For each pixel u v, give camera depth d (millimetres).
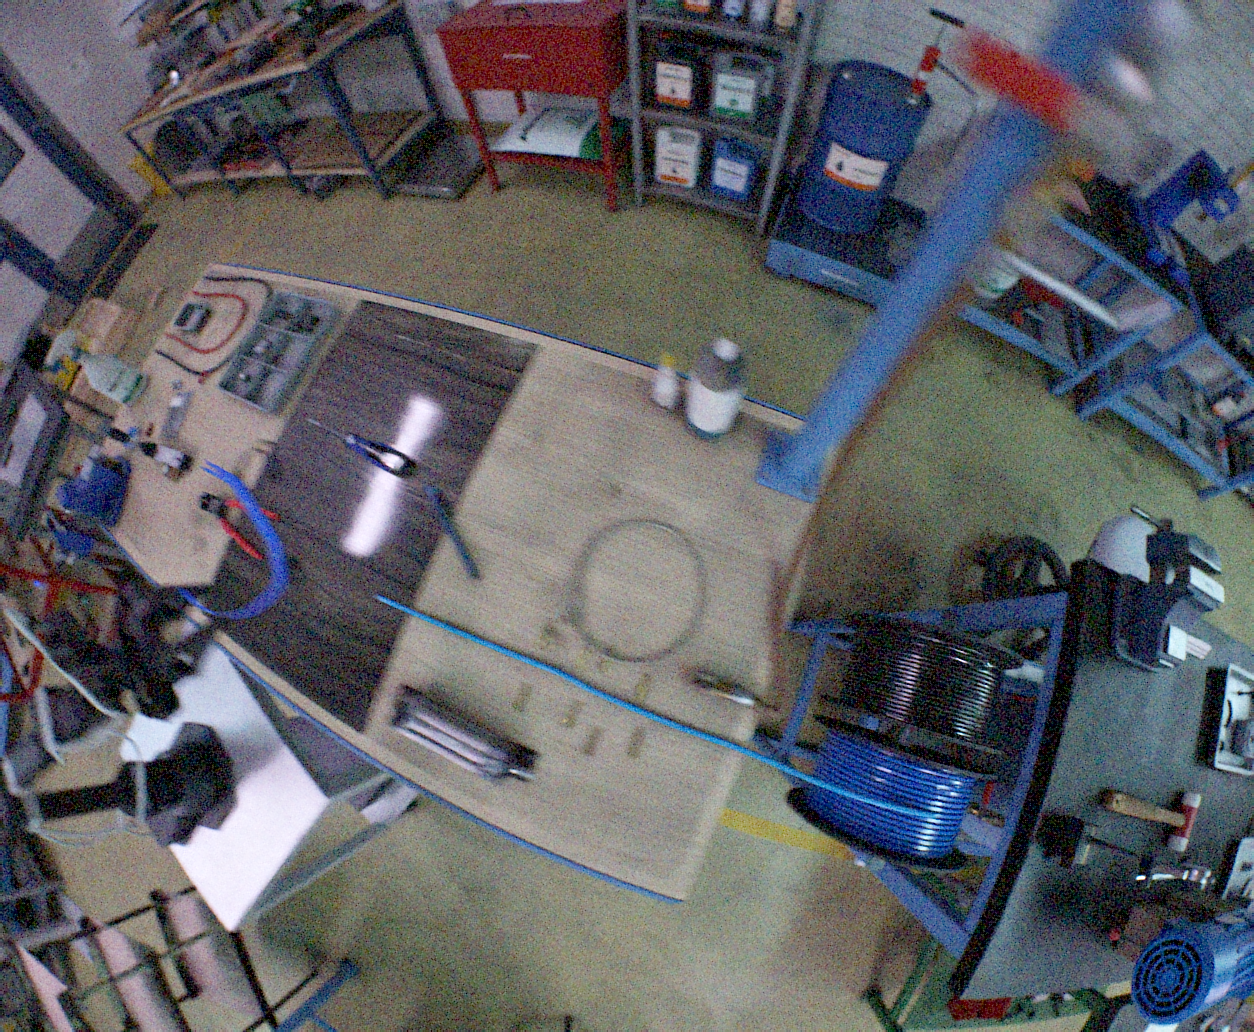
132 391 675
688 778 518
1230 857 360
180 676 297
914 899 634
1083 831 402
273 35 1212
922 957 949
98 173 1716
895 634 574
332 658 556
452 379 671
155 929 972
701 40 1292
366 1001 1017
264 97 1266
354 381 677
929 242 239
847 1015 1016
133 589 301
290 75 1236
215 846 515
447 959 1100
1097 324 1546
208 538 607
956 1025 819
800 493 610
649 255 1833
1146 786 450
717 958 1114
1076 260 1489
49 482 820
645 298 1765
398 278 1840
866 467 1558
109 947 468
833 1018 1017
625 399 658
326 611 574
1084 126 91
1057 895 418
